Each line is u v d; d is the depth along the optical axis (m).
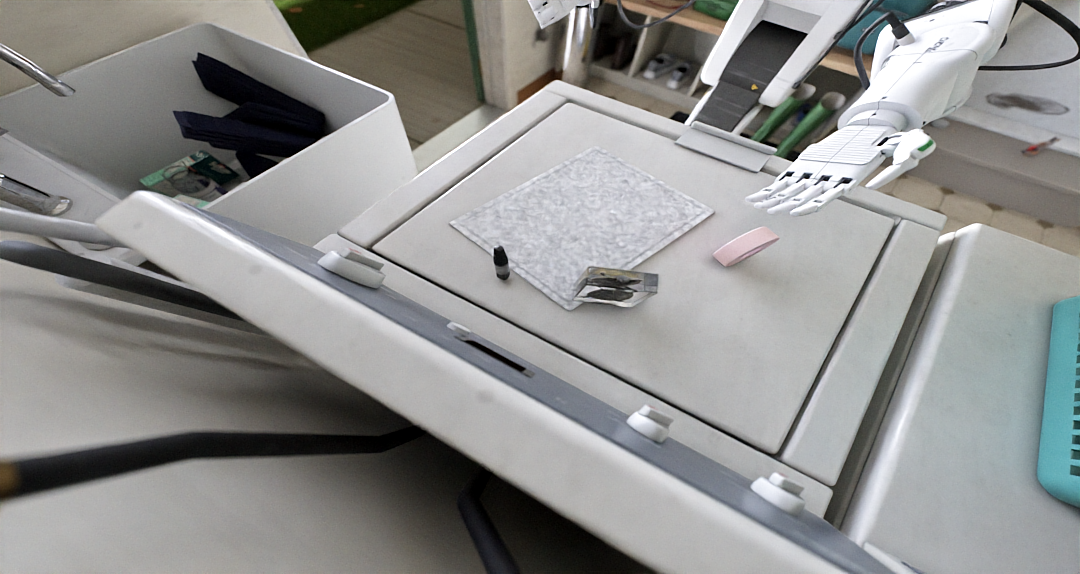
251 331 0.561
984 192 1.677
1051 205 1.594
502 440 0.199
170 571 0.148
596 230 0.463
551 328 0.402
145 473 0.192
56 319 0.303
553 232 0.459
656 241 0.457
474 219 0.466
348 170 0.693
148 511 0.170
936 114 0.380
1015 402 0.379
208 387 0.334
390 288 0.419
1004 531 0.324
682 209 0.483
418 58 2.118
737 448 0.350
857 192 0.513
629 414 0.362
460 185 0.498
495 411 0.204
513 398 0.209
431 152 1.754
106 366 0.274
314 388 0.517
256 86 0.781
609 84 2.051
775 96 0.745
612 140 0.548
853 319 0.421
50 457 0.123
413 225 0.464
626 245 0.453
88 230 0.300
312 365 0.653
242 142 0.721
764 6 0.646
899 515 0.328
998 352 0.404
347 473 0.317
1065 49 1.396
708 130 0.545
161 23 0.746
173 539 0.163
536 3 0.439
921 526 0.324
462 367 0.217
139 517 0.164
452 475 0.472
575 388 0.348
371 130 0.668
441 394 0.208
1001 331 0.417
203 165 0.863
